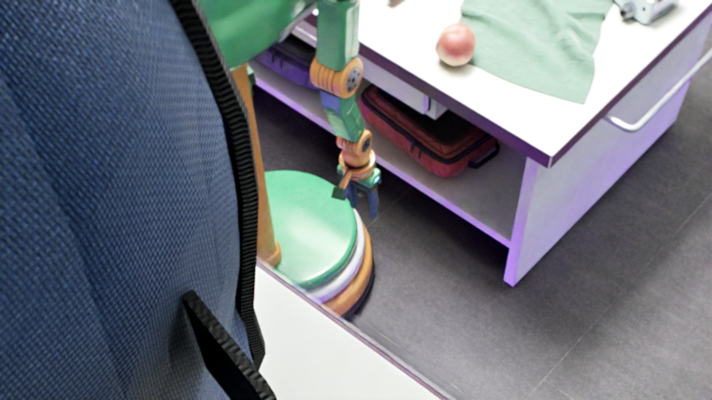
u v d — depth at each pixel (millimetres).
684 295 2337
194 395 161
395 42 1962
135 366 130
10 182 103
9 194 103
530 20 2000
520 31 1961
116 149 115
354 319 2287
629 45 1968
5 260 104
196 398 162
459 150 2242
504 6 2020
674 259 2391
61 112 108
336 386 261
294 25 1569
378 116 2308
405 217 2445
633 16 2001
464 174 2317
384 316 2292
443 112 2080
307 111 2415
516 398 2186
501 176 2316
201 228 138
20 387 113
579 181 2239
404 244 2402
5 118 102
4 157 102
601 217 2455
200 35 143
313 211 2220
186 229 133
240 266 192
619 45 1968
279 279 279
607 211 2465
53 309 112
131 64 118
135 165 118
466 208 2265
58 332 114
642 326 2290
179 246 132
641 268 2376
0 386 110
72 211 109
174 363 148
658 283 2354
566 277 2358
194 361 155
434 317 2293
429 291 2331
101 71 114
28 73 105
